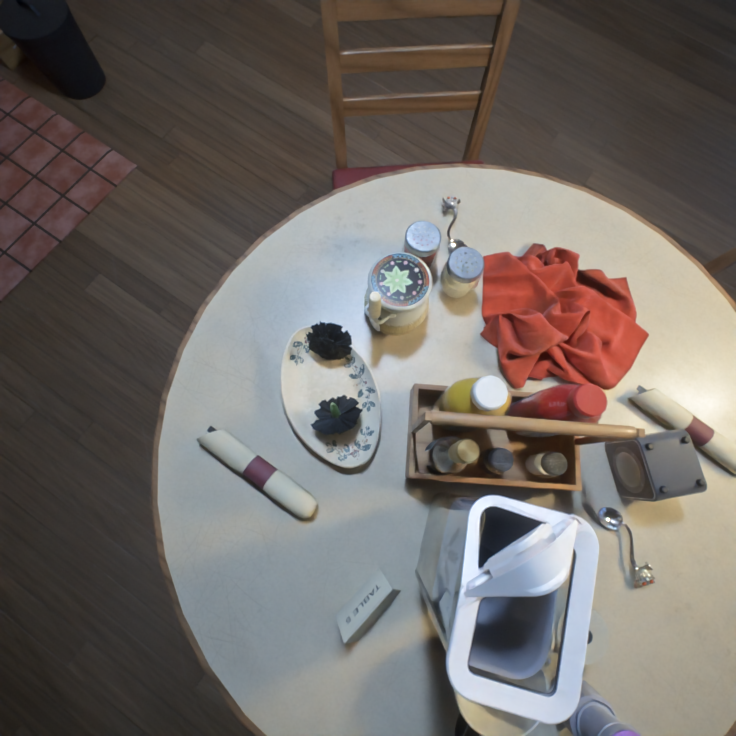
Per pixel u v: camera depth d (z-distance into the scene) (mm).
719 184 1689
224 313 684
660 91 1796
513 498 628
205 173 1623
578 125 1738
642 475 569
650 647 585
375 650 573
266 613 580
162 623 1243
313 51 1788
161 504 610
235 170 1632
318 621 579
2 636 1222
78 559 1278
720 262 1011
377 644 575
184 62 1750
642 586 604
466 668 314
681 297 719
